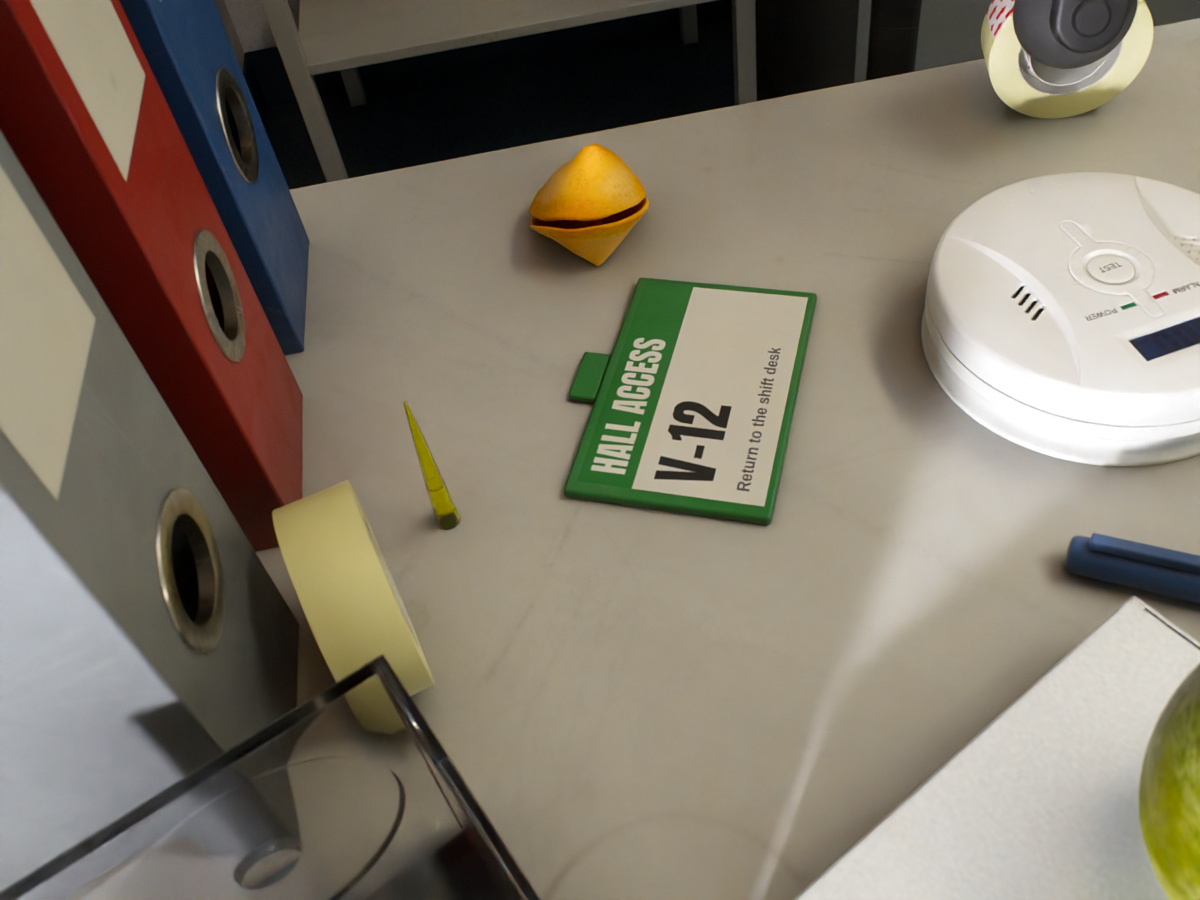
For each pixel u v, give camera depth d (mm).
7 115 216
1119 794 231
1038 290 322
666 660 288
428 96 1829
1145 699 243
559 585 307
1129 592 287
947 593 293
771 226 397
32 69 210
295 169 1731
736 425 332
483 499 329
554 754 274
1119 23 365
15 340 178
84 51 231
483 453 341
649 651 290
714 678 283
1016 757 238
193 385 274
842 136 427
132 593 204
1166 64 436
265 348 329
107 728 218
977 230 342
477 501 329
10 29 204
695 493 317
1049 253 330
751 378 344
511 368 363
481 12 1397
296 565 252
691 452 327
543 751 275
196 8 326
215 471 297
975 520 307
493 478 334
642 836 259
